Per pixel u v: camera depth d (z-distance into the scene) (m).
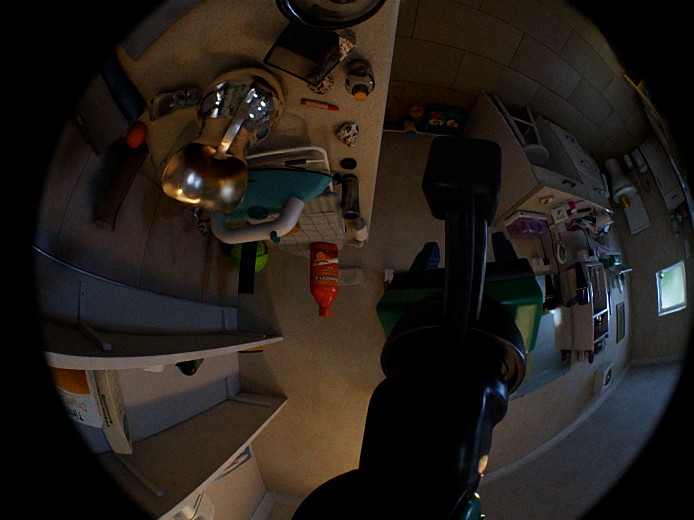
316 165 0.450
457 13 0.383
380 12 0.124
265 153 0.303
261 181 0.326
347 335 0.882
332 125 0.338
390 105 1.077
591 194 0.684
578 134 0.885
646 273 0.755
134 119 0.128
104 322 0.182
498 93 0.847
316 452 0.719
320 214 0.522
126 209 0.262
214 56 0.135
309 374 0.829
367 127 0.348
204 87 0.183
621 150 0.698
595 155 0.997
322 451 0.723
